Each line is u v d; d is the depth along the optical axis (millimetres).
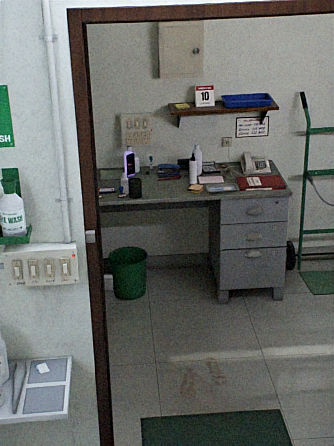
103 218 4728
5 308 2371
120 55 4288
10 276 2252
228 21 4255
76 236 2280
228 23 4259
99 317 2409
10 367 2414
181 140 4541
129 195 4121
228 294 4446
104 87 4361
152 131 4436
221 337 4139
